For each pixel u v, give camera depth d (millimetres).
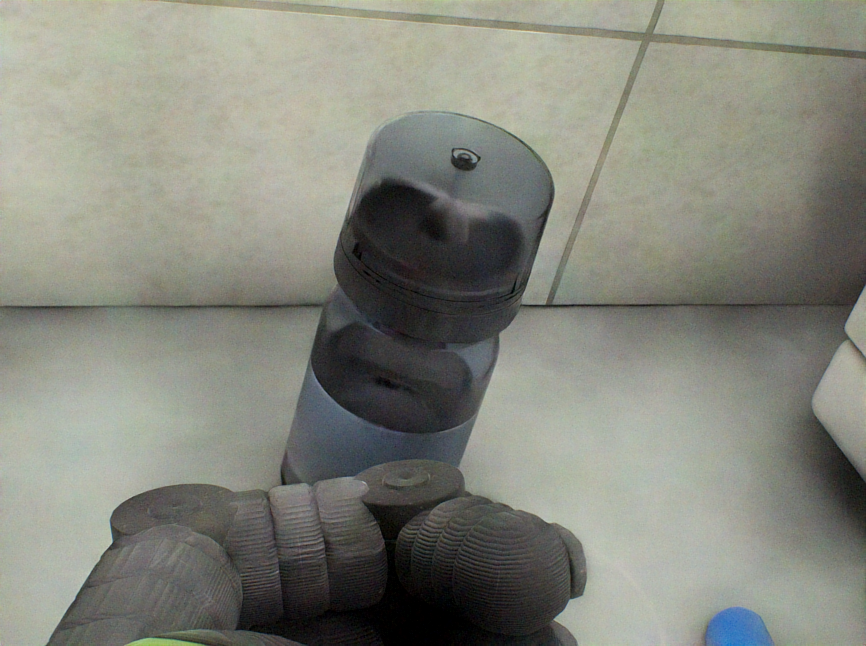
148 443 400
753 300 532
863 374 439
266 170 428
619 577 406
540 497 424
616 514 426
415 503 174
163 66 396
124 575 160
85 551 365
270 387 431
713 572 418
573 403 462
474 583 165
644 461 449
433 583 171
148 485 388
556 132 454
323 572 174
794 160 494
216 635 128
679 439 462
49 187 408
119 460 392
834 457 475
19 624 343
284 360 443
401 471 182
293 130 422
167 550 164
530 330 487
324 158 432
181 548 165
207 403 419
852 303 551
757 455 465
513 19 423
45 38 380
